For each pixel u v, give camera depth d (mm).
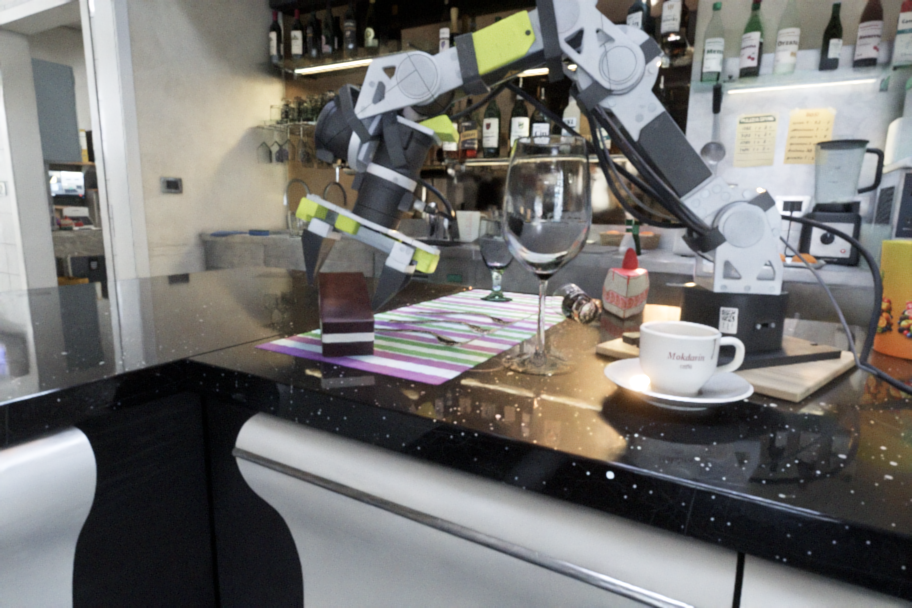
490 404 425
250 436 475
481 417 398
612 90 517
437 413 404
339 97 587
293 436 459
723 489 301
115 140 2691
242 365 515
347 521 436
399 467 406
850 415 416
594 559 324
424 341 619
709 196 518
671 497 314
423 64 537
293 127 3197
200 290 958
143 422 573
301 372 497
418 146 577
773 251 515
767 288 521
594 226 2581
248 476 485
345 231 588
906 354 586
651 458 337
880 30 1881
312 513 466
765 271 1696
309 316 750
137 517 578
